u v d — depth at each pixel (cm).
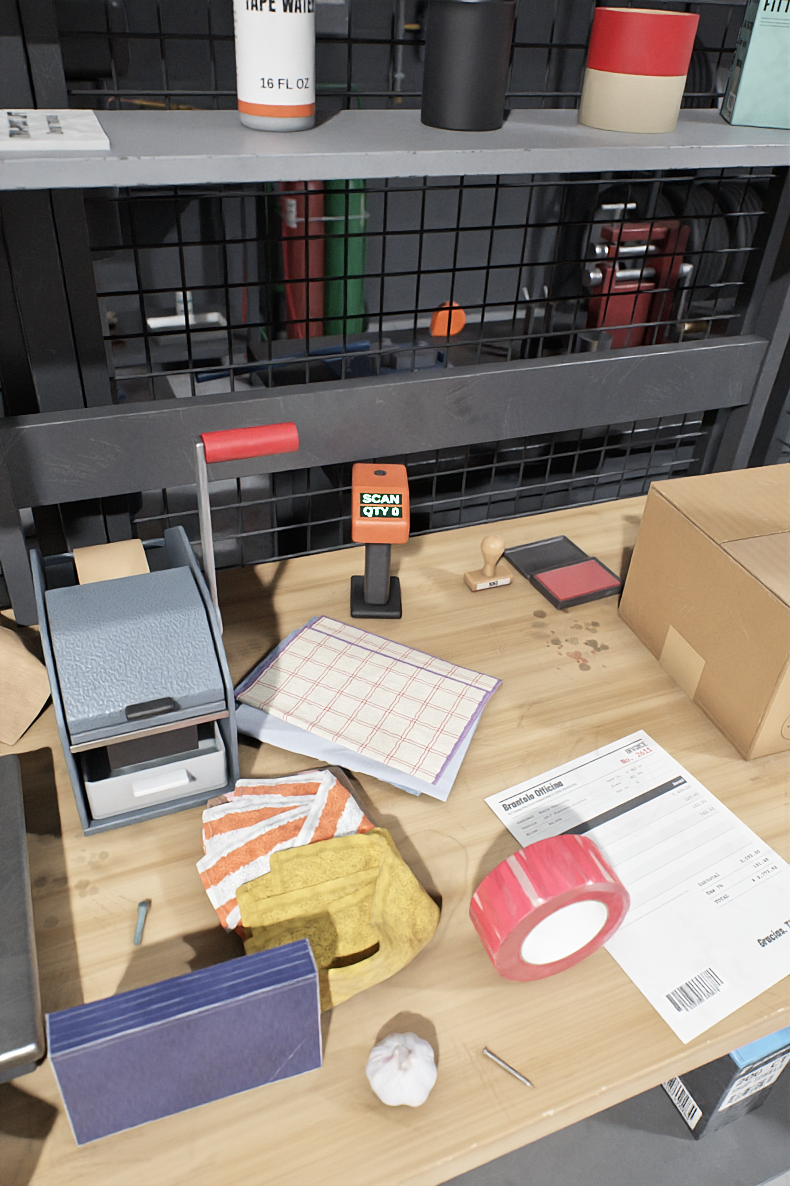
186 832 83.6
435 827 85.6
